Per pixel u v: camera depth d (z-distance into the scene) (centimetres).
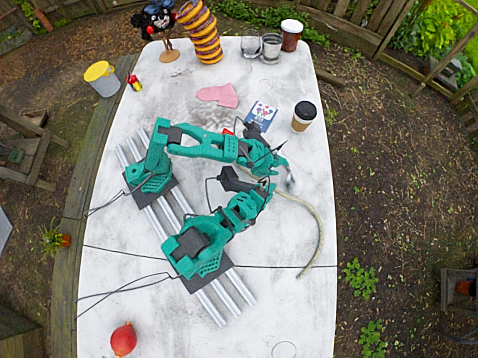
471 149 136.1
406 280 104.7
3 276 106.3
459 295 84.3
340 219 121.3
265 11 184.0
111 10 221.0
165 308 43.7
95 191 54.4
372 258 111.3
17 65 205.5
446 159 133.2
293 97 63.6
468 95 129.9
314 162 55.7
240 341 40.8
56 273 110.5
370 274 108.5
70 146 145.1
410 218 118.9
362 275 108.2
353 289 106.2
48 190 132.2
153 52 74.2
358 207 123.4
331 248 47.8
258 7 182.8
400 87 159.7
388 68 168.2
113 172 56.3
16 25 201.6
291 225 50.2
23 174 104.4
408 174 129.8
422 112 149.6
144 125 61.5
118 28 202.9
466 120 147.3
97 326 41.3
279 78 66.6
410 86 160.7
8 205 127.9
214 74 67.9
